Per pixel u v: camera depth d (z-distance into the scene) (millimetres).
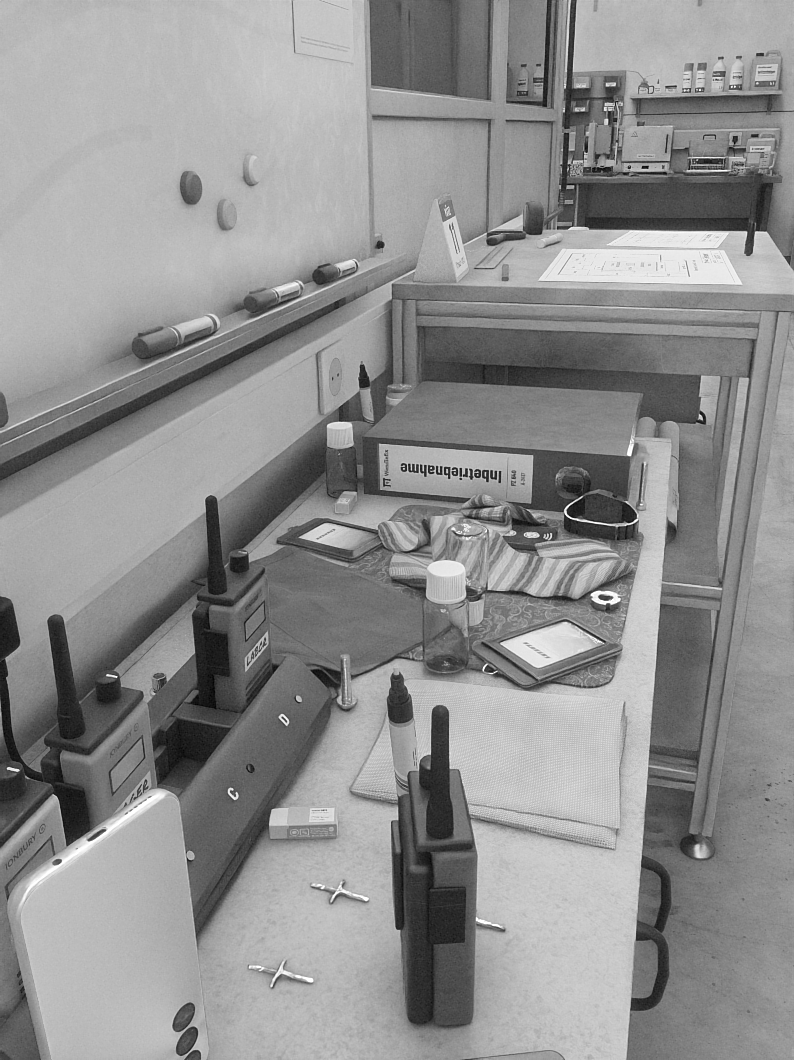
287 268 1116
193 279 903
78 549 740
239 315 978
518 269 1550
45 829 430
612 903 540
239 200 979
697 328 1331
